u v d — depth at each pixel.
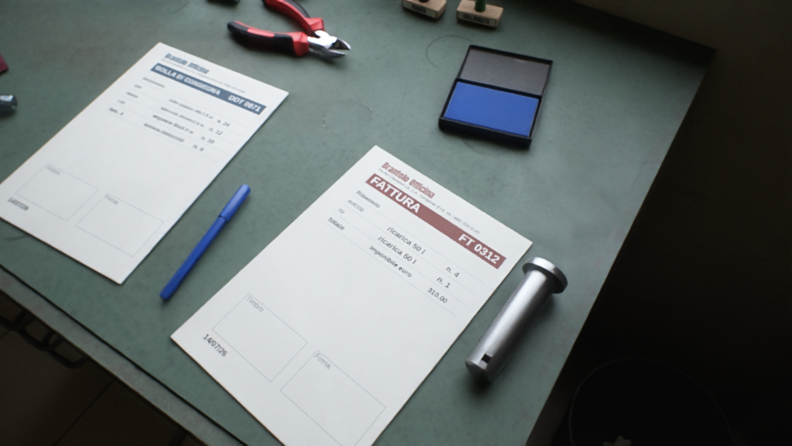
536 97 0.678
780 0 0.652
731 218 0.925
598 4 0.778
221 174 0.643
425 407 0.496
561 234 0.587
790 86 0.717
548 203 0.609
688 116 0.829
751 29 0.692
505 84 0.703
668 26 0.747
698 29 0.728
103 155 0.658
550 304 0.545
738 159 0.836
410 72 0.725
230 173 0.644
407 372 0.509
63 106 0.709
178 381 0.513
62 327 0.548
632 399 1.184
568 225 0.593
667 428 1.155
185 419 0.497
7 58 0.762
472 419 0.489
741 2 0.676
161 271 0.577
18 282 0.576
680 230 1.008
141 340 0.535
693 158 0.879
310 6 0.803
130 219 0.608
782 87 0.723
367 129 0.674
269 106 0.693
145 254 0.584
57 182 0.639
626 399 1.194
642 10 0.750
